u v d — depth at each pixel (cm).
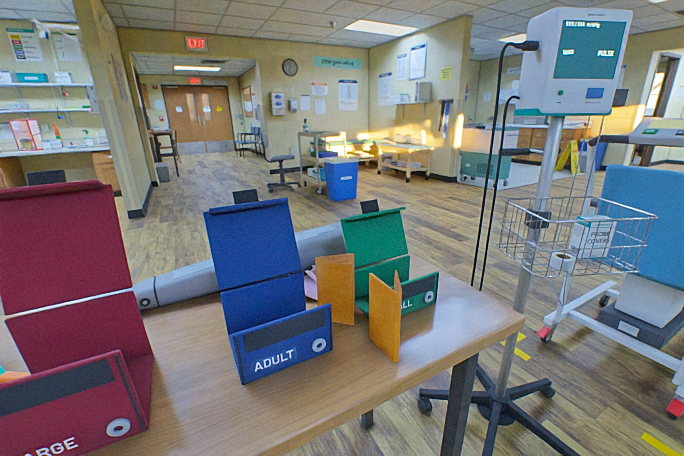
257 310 51.5
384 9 409.8
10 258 37.2
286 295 53.4
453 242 275.4
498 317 54.3
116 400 32.4
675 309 129.6
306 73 599.9
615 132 583.5
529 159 682.5
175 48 488.0
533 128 663.7
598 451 101.3
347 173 409.0
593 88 68.2
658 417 111.9
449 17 446.8
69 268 39.8
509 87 752.2
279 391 40.4
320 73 613.1
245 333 39.0
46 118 437.9
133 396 33.1
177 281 58.9
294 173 631.9
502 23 476.7
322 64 609.1
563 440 105.5
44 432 29.8
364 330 51.8
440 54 485.7
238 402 38.8
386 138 652.2
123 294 41.9
